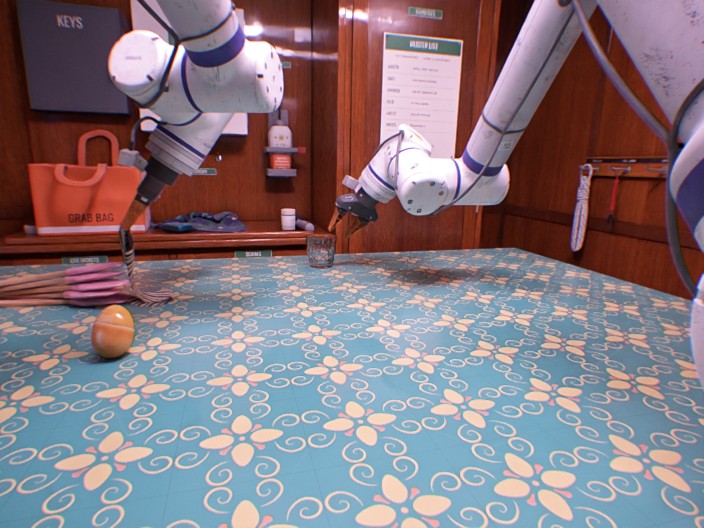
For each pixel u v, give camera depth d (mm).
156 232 1443
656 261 1363
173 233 1430
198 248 1335
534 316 809
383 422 466
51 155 1542
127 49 635
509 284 1027
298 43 1683
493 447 428
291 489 368
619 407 505
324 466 397
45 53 1410
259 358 613
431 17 1376
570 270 1181
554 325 765
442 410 491
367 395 520
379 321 767
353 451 418
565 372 589
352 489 369
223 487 369
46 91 1433
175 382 542
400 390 533
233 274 1069
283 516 339
